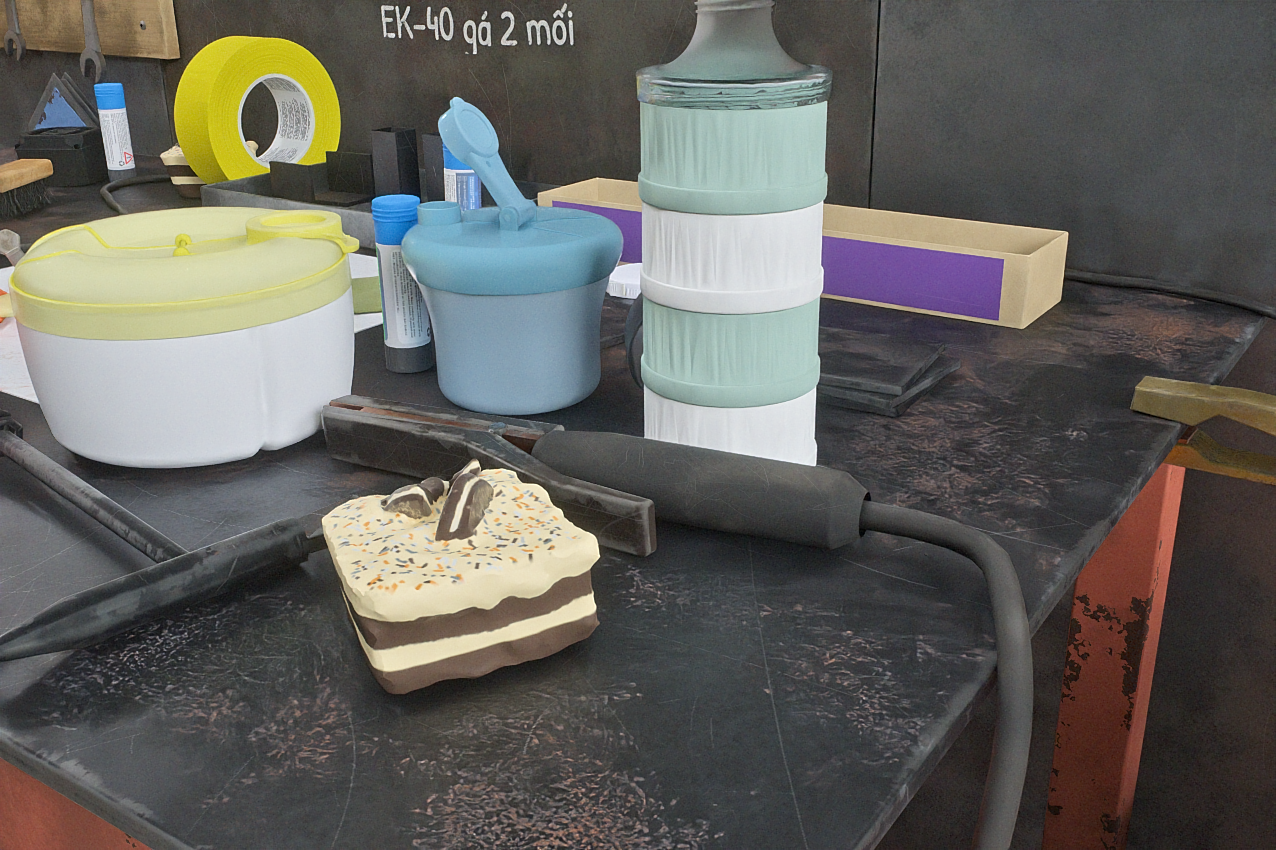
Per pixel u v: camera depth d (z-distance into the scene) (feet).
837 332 2.302
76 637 1.371
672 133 1.607
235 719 1.272
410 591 1.248
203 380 1.767
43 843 1.518
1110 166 2.855
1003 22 2.890
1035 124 2.921
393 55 3.979
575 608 1.358
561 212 2.142
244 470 1.864
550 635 1.352
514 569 1.303
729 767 1.189
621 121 3.569
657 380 1.749
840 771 1.182
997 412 2.050
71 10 4.741
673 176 1.626
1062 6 2.807
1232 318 2.522
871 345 2.228
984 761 3.546
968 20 2.934
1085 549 1.602
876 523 1.556
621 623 1.439
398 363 2.261
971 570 1.548
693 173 1.607
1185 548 3.031
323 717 1.273
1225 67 2.661
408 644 1.274
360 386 2.205
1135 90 2.776
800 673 1.338
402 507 1.378
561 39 3.598
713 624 1.435
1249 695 3.054
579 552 1.332
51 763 1.209
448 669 1.302
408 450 1.788
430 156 3.124
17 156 3.991
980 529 1.653
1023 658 1.324
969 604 1.470
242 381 1.794
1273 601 2.951
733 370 1.690
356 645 1.402
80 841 1.455
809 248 1.679
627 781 1.172
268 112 4.391
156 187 3.980
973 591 1.499
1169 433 1.956
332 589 1.522
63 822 1.466
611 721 1.261
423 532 1.358
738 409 1.711
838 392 2.069
